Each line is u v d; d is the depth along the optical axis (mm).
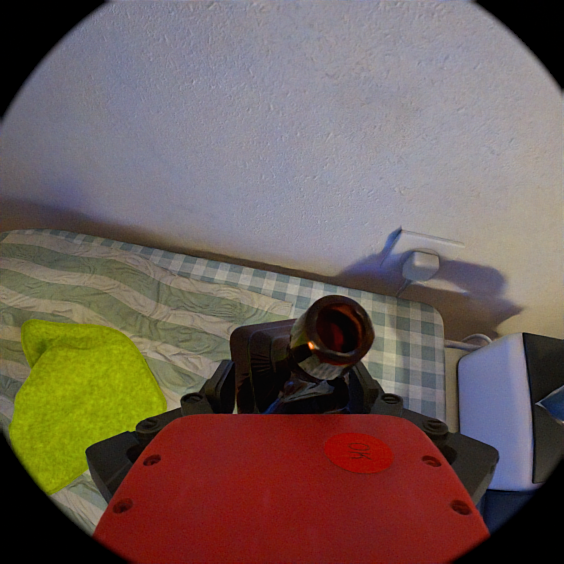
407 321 386
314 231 385
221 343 356
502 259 353
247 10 184
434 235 345
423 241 345
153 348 348
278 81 228
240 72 226
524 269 359
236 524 55
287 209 359
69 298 373
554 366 257
